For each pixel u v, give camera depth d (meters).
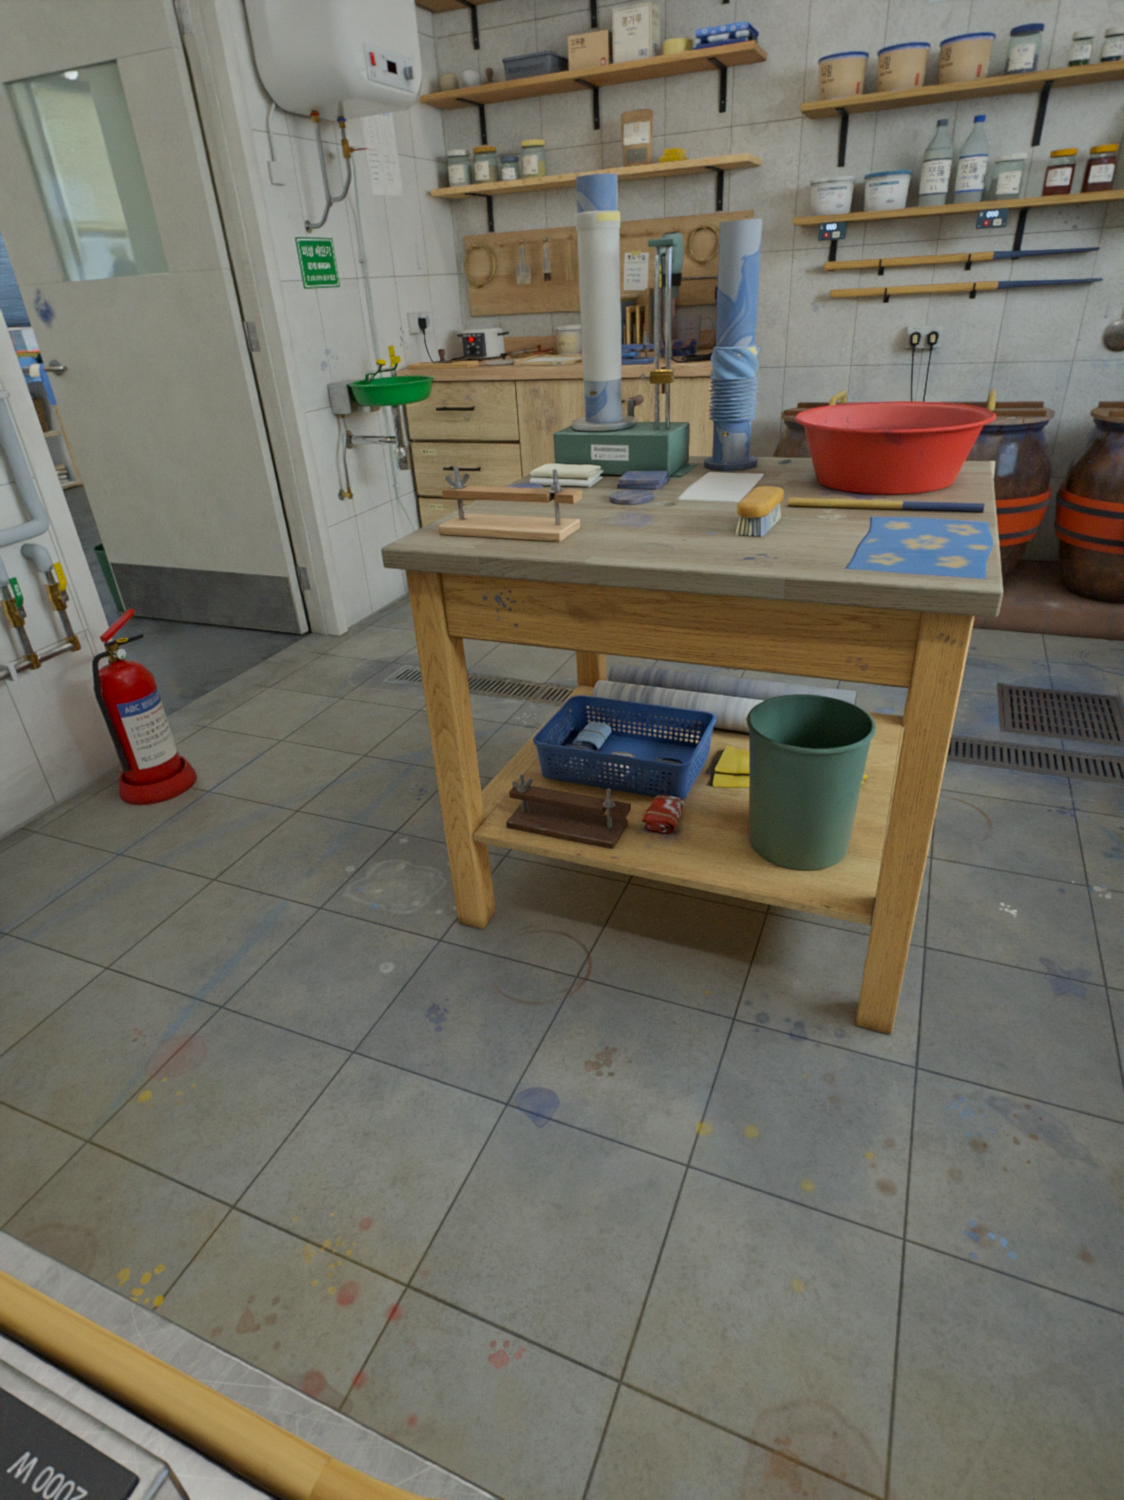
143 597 3.500
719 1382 0.998
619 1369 1.015
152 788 2.220
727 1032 1.454
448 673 1.437
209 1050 1.485
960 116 2.768
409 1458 0.359
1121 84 2.586
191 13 2.356
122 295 2.841
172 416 3.002
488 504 1.559
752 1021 1.473
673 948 1.643
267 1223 1.202
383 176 3.101
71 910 1.854
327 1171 1.267
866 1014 1.428
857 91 2.730
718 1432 0.955
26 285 2.972
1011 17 2.612
